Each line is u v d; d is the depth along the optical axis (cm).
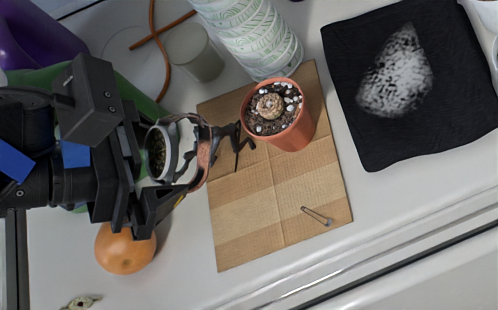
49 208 102.1
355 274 97.4
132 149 77.9
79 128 67.9
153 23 113.3
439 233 95.9
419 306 105.5
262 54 97.6
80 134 68.5
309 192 93.3
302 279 93.6
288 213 92.6
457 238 102.5
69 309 94.0
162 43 111.0
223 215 94.7
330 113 98.3
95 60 70.8
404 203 89.9
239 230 93.2
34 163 71.4
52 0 116.6
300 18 106.9
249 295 92.8
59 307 94.8
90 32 115.5
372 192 91.6
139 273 94.2
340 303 99.0
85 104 67.5
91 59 70.5
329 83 100.6
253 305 94.9
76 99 68.4
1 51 96.2
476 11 95.6
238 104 102.1
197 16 111.8
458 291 105.8
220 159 98.7
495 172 88.9
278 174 95.5
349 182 93.0
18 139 70.3
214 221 94.6
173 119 80.8
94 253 90.9
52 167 74.1
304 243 90.7
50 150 73.5
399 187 91.0
